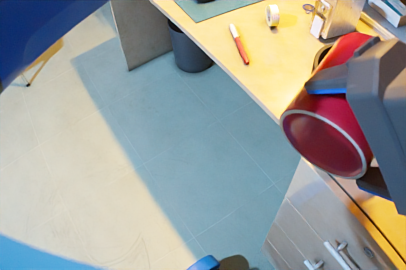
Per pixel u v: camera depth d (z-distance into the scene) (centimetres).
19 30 12.5
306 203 67.6
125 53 166.0
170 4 86.9
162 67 177.7
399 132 15.5
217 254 123.6
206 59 169.1
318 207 63.9
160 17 162.2
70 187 139.7
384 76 15.5
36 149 150.9
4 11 11.2
